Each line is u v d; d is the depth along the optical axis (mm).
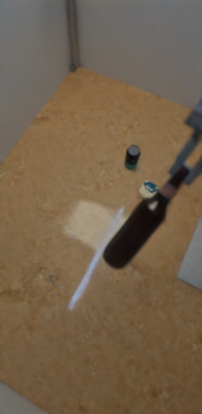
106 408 750
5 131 980
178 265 893
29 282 881
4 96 886
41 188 1008
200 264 881
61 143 1081
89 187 1006
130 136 1087
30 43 885
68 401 758
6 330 829
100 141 1081
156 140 1078
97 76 1212
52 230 946
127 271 888
